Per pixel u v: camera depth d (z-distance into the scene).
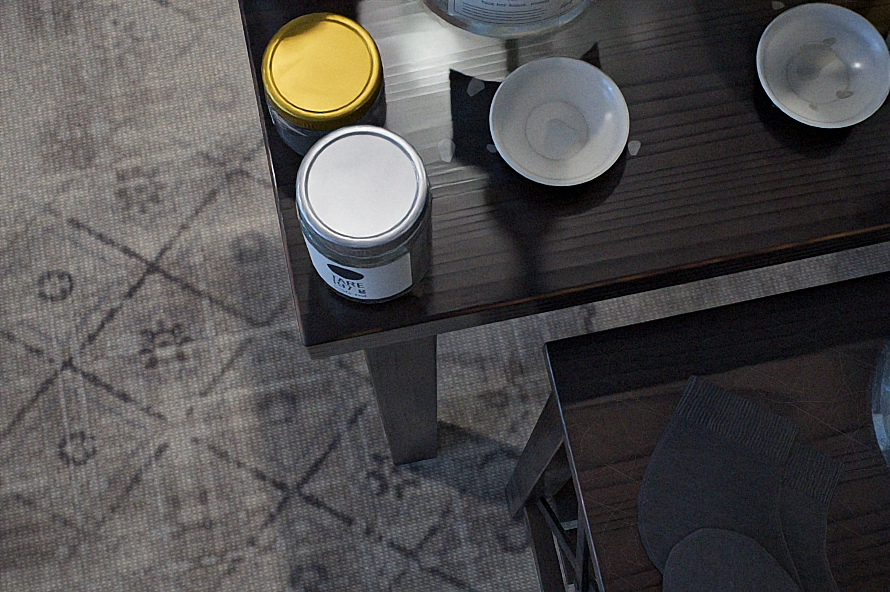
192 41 1.714
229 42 1.713
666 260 0.709
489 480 1.558
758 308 0.795
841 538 0.757
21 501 1.549
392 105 0.733
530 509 1.396
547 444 0.999
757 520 0.755
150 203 1.652
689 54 0.742
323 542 1.537
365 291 0.672
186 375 1.591
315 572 1.527
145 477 1.557
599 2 0.751
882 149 0.727
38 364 1.594
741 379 0.783
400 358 0.963
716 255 0.710
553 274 0.706
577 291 0.706
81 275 1.626
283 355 1.599
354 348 0.724
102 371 1.592
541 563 1.380
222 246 1.636
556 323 1.611
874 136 0.729
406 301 0.702
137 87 1.695
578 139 0.721
